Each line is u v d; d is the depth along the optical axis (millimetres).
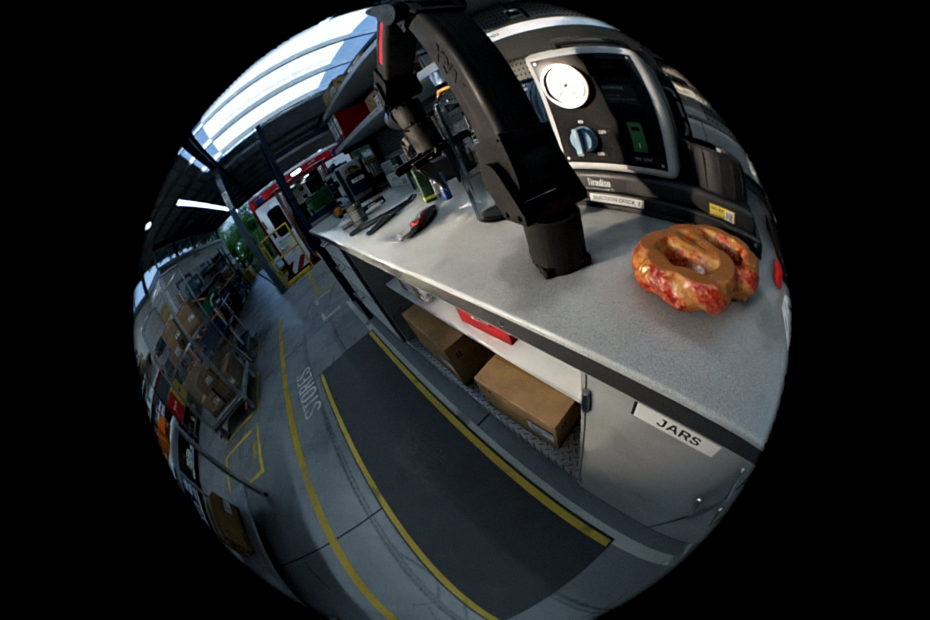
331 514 958
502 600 484
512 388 816
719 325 137
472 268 327
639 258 188
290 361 2205
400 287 1212
